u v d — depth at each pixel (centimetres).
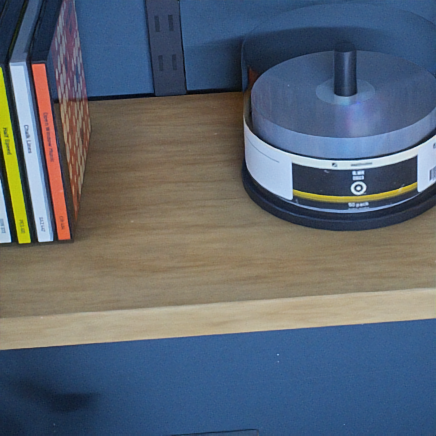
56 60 69.3
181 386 103.1
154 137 82.8
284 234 71.6
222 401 104.2
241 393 103.9
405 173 71.1
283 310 66.3
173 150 81.1
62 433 104.7
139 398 103.4
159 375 102.4
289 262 69.0
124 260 69.8
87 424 104.4
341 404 105.2
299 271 68.2
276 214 73.0
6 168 68.8
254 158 73.7
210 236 71.7
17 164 68.7
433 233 71.1
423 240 70.4
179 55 87.1
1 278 68.7
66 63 73.4
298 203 71.9
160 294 66.8
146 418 104.5
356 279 67.3
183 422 105.0
